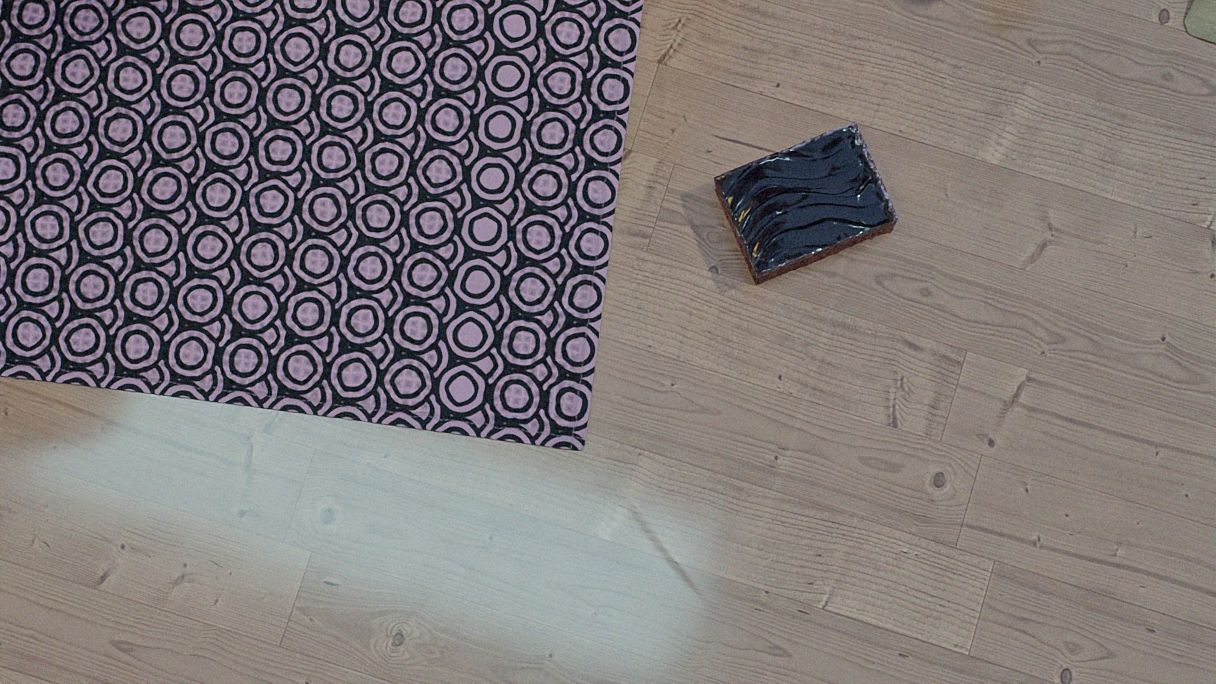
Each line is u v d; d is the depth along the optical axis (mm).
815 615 1138
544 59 1188
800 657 1134
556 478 1150
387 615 1136
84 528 1143
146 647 1132
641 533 1145
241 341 1158
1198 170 1183
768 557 1143
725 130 1185
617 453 1152
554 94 1185
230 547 1142
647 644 1134
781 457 1153
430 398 1154
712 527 1146
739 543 1144
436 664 1132
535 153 1178
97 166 1175
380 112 1182
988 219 1177
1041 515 1148
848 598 1140
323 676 1130
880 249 1174
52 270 1164
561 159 1178
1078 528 1147
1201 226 1177
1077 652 1136
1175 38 1196
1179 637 1138
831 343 1164
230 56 1187
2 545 1141
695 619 1137
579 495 1148
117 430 1152
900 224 1176
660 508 1147
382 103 1183
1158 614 1140
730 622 1137
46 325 1159
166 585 1138
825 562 1143
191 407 1155
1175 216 1178
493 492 1148
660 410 1157
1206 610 1140
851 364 1162
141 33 1189
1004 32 1196
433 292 1164
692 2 1198
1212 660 1136
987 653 1135
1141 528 1148
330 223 1170
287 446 1151
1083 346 1165
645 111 1186
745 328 1165
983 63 1193
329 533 1143
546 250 1169
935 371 1162
